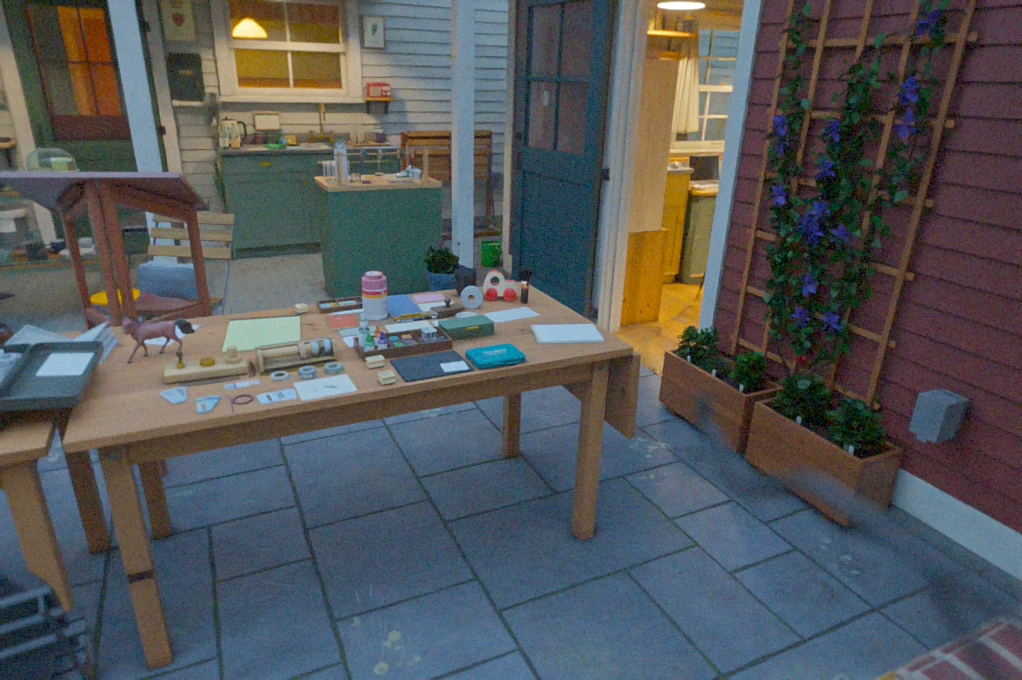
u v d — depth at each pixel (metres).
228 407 1.603
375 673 1.782
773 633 1.948
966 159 2.085
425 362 1.870
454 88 4.402
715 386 2.896
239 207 5.507
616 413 2.204
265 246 5.763
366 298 2.164
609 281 4.063
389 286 4.807
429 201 4.711
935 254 2.214
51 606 0.937
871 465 2.308
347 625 1.935
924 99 2.128
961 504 2.235
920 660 1.272
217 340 1.999
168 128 5.512
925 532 2.371
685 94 5.261
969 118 2.063
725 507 2.523
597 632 1.936
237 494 2.519
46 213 5.357
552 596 2.065
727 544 2.321
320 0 5.739
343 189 4.423
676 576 2.164
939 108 2.133
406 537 2.311
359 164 5.794
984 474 2.164
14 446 1.415
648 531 2.376
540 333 2.097
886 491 2.413
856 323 2.517
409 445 2.886
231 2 5.657
